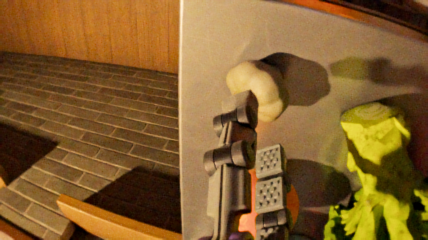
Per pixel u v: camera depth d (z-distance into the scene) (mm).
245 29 197
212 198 106
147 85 1165
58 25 1220
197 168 306
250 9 186
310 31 185
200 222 380
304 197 296
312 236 344
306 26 183
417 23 492
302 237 342
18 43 1355
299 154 259
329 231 238
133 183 771
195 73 231
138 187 763
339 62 193
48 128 915
